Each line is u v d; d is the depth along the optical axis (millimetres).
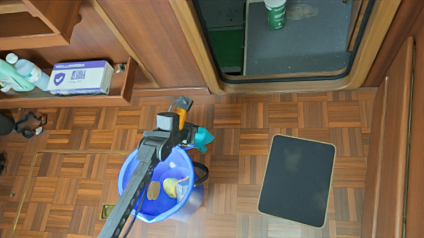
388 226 759
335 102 1293
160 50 1165
